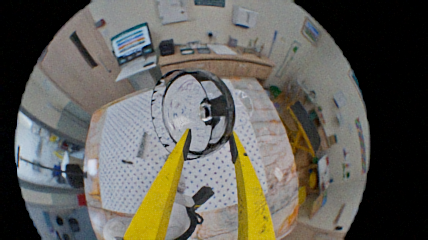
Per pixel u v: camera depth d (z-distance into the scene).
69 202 0.650
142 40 0.486
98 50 0.418
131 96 0.675
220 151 0.514
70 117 0.957
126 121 0.605
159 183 0.057
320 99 0.670
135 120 0.600
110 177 0.501
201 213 0.433
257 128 0.540
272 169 0.466
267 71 0.745
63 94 0.534
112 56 0.593
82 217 1.018
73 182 0.540
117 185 0.486
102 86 0.918
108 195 0.467
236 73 0.831
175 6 0.247
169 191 0.054
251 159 0.492
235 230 0.389
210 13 0.360
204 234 0.396
